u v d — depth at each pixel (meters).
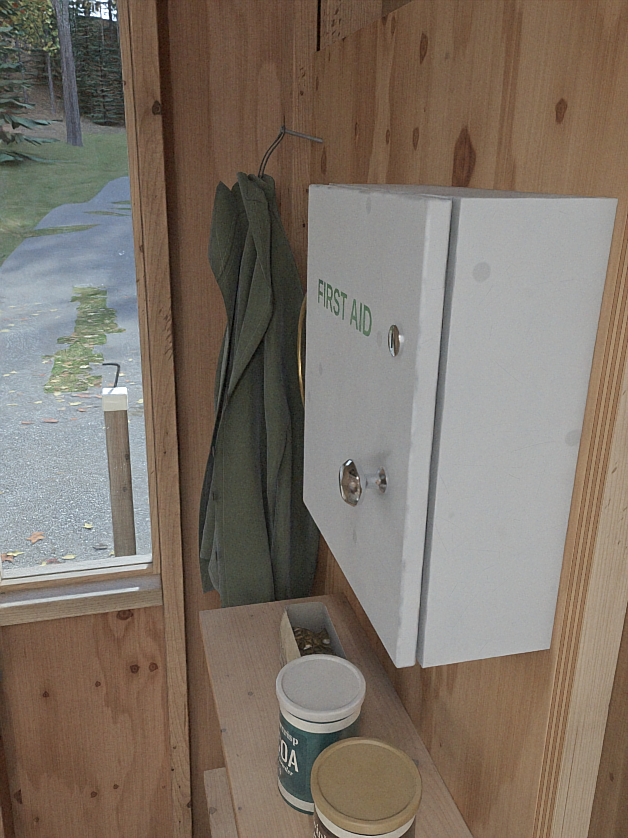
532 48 0.537
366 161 0.899
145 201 1.152
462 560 0.514
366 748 0.672
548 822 0.612
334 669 0.759
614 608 0.636
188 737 1.506
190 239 1.270
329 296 0.640
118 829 1.641
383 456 0.529
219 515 1.179
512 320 0.463
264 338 1.132
